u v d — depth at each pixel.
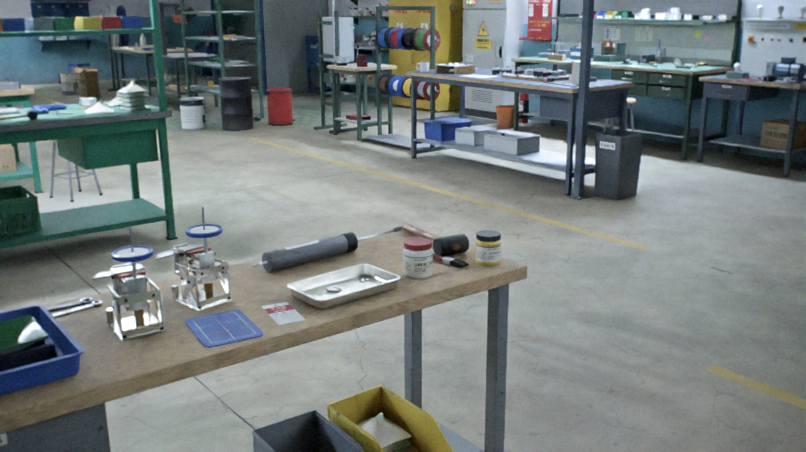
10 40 14.852
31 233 4.852
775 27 7.460
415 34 8.112
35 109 4.907
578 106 6.170
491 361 2.322
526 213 5.879
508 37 10.050
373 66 8.945
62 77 13.482
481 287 2.144
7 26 4.471
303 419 2.417
